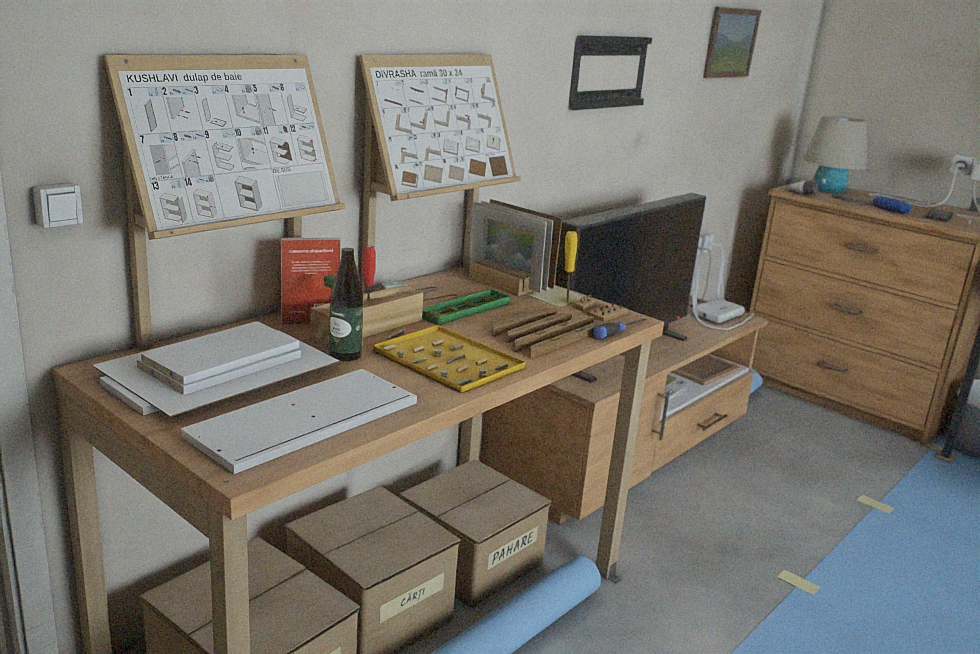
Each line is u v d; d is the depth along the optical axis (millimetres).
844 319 3520
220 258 1939
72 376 1686
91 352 1778
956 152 3625
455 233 2491
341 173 2122
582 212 2931
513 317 2172
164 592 1924
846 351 3543
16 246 1609
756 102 3639
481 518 2357
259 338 1798
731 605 2425
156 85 1671
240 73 1803
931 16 3579
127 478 1927
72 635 1940
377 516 2258
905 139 3745
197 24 1742
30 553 1795
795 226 3573
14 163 1564
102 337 1786
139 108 1643
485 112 2321
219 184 1749
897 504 2994
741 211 3837
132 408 1585
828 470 3184
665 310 2984
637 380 2272
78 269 1708
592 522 2754
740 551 2668
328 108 2037
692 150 3359
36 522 1785
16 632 1843
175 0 1695
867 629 2370
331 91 2030
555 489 2705
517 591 2411
